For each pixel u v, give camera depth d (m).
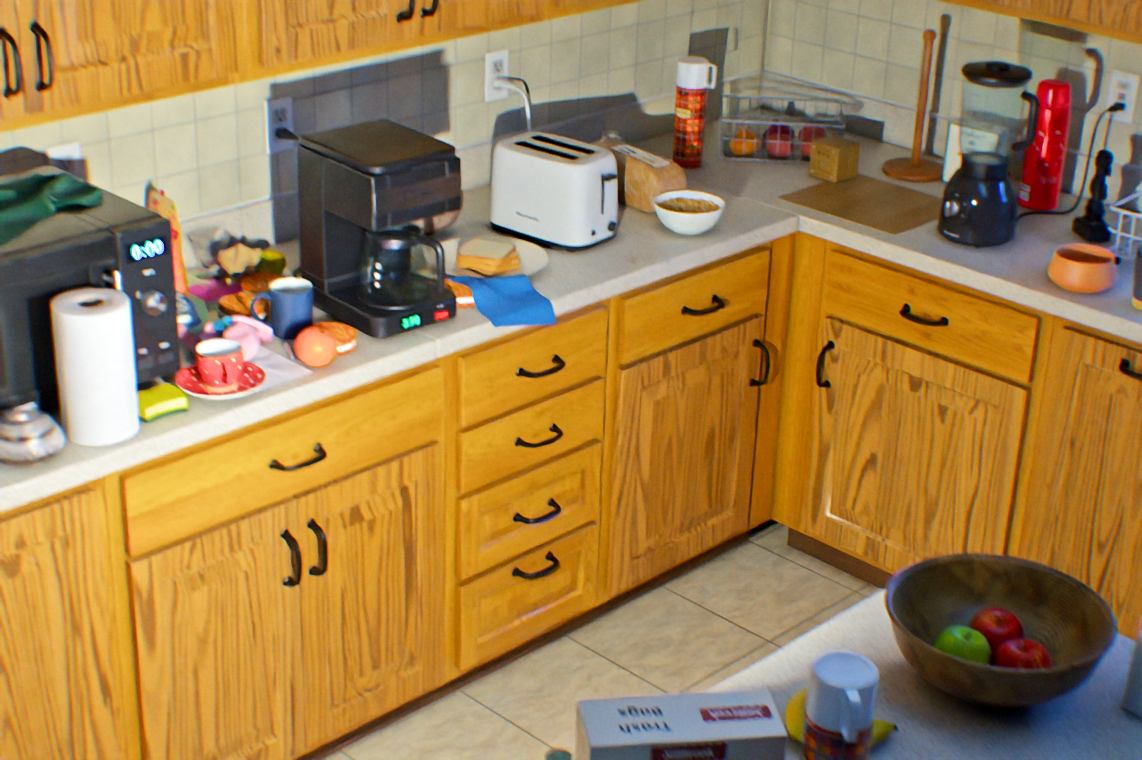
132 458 3.046
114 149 3.571
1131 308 3.713
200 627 3.298
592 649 4.194
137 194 3.642
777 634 4.273
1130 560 3.823
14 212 3.144
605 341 3.849
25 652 3.038
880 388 4.171
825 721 2.015
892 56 4.632
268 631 3.432
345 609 3.551
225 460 3.211
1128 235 3.889
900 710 2.403
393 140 3.451
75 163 3.512
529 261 3.832
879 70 4.672
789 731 2.321
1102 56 4.219
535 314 3.628
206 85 3.314
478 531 3.757
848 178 4.416
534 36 4.283
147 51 3.189
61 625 3.079
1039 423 3.912
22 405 3.065
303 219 3.528
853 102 4.744
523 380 3.704
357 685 3.652
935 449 4.108
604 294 3.775
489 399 3.650
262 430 3.252
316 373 3.319
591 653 4.179
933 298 3.993
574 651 4.185
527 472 3.812
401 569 3.628
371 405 3.422
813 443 4.363
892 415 4.168
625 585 4.181
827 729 2.017
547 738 3.878
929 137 4.607
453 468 3.671
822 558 4.579
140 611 3.184
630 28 4.508
